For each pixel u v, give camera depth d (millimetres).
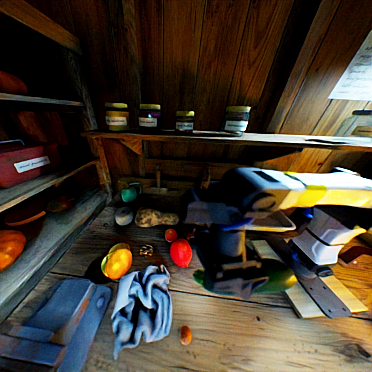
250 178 181
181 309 299
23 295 504
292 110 513
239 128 381
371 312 305
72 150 719
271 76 466
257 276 182
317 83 463
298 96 488
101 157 608
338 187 180
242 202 165
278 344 258
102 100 568
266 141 354
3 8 248
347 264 400
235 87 494
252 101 511
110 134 392
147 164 623
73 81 448
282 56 436
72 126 646
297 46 392
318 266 299
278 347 254
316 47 417
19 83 341
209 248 202
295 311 302
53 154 446
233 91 501
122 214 504
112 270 340
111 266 344
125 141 416
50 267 596
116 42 463
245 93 500
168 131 478
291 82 420
